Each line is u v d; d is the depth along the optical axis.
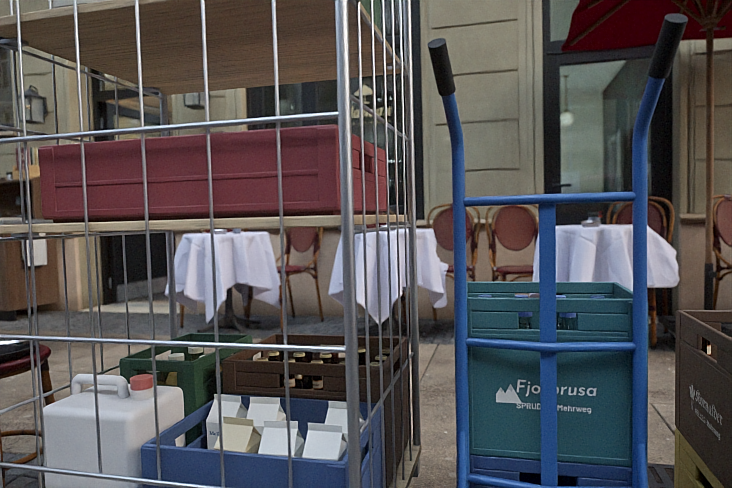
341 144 0.843
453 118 1.005
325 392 1.233
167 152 0.957
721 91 3.787
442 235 4.131
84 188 0.983
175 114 4.860
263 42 1.161
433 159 4.318
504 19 4.117
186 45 1.166
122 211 0.985
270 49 1.211
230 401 1.183
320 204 0.890
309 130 0.889
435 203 4.334
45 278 5.041
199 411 1.176
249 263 3.841
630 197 0.974
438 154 4.301
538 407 1.059
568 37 3.691
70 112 5.143
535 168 4.130
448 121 1.014
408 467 1.350
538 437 1.063
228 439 1.032
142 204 0.976
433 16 4.247
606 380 1.026
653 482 1.621
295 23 1.054
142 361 1.315
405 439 1.444
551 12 6.296
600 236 3.074
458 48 4.214
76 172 1.007
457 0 4.194
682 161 3.876
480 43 4.171
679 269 3.920
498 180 4.199
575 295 1.282
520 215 3.925
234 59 1.278
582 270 3.037
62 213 1.018
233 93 4.711
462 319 1.060
